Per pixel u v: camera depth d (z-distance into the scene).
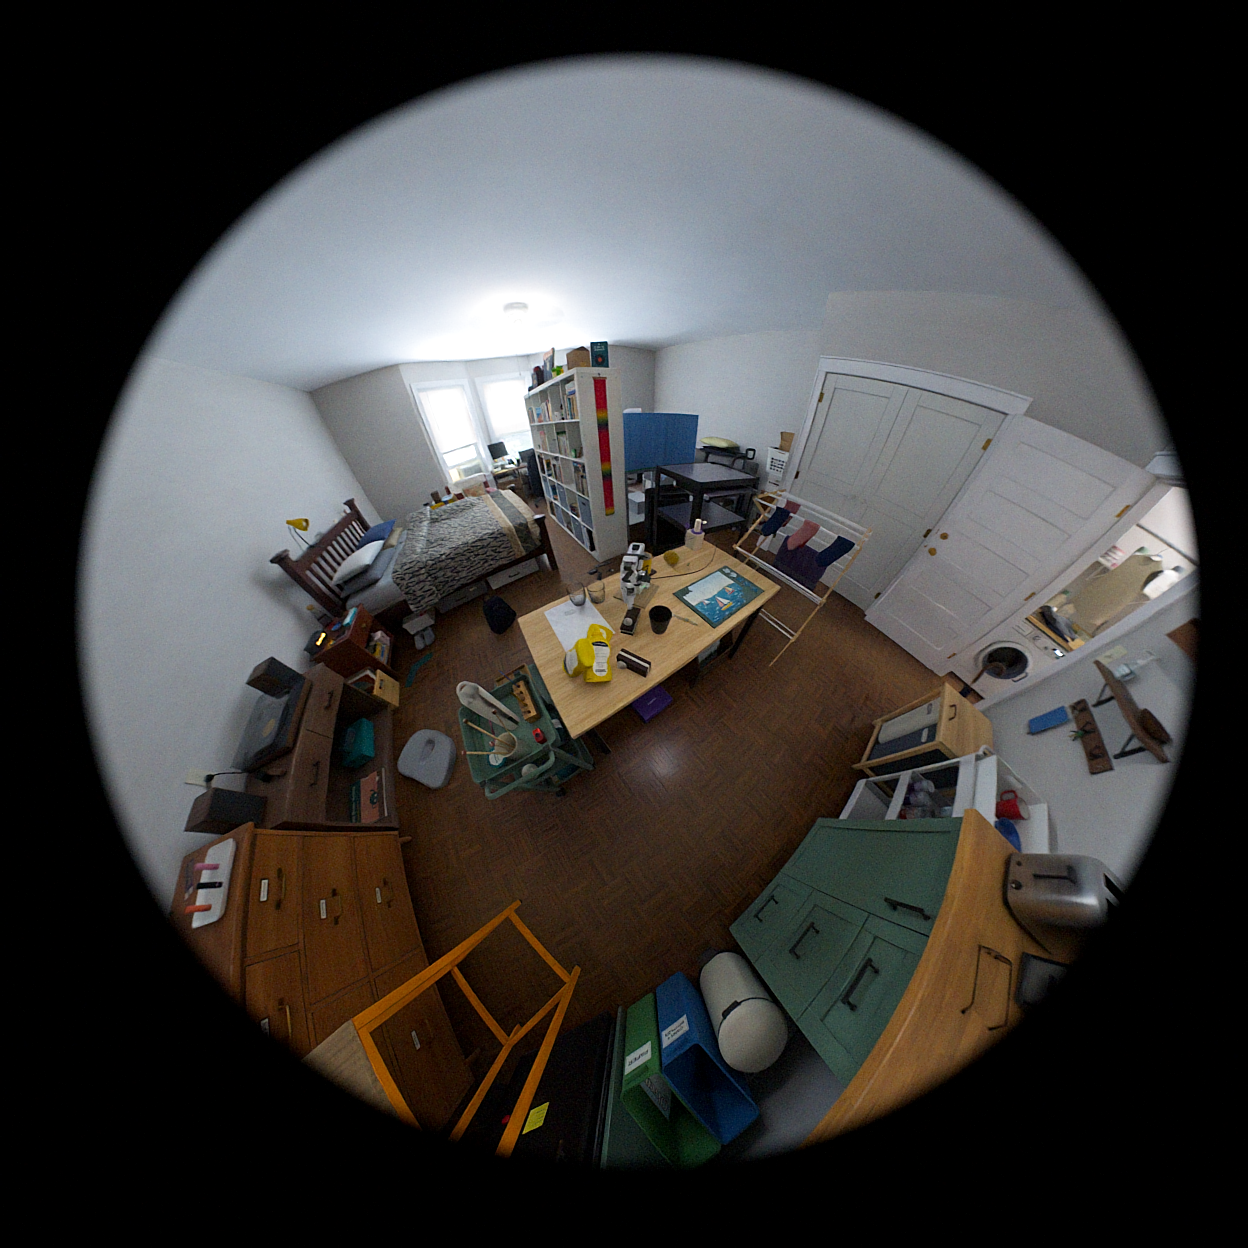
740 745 1.218
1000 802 0.279
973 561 0.920
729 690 1.473
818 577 1.436
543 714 0.721
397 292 0.593
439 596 1.717
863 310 0.747
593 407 1.429
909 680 1.375
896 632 1.621
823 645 1.693
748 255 0.679
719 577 1.140
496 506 2.355
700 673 1.320
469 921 0.552
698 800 1.025
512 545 1.989
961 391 0.600
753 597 1.039
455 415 2.633
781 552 1.608
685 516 1.844
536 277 0.908
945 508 1.027
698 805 1.007
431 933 0.469
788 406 2.197
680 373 3.068
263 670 0.498
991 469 0.630
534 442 2.613
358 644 1.125
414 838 0.766
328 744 0.637
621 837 0.908
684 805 1.012
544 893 0.701
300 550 1.027
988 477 0.663
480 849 0.803
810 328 1.433
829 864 0.534
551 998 0.371
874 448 1.278
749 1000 0.264
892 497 1.345
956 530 0.958
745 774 1.100
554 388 1.638
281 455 0.833
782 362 1.912
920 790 0.556
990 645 1.000
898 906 0.232
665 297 1.334
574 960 0.500
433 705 1.349
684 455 2.381
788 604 2.042
